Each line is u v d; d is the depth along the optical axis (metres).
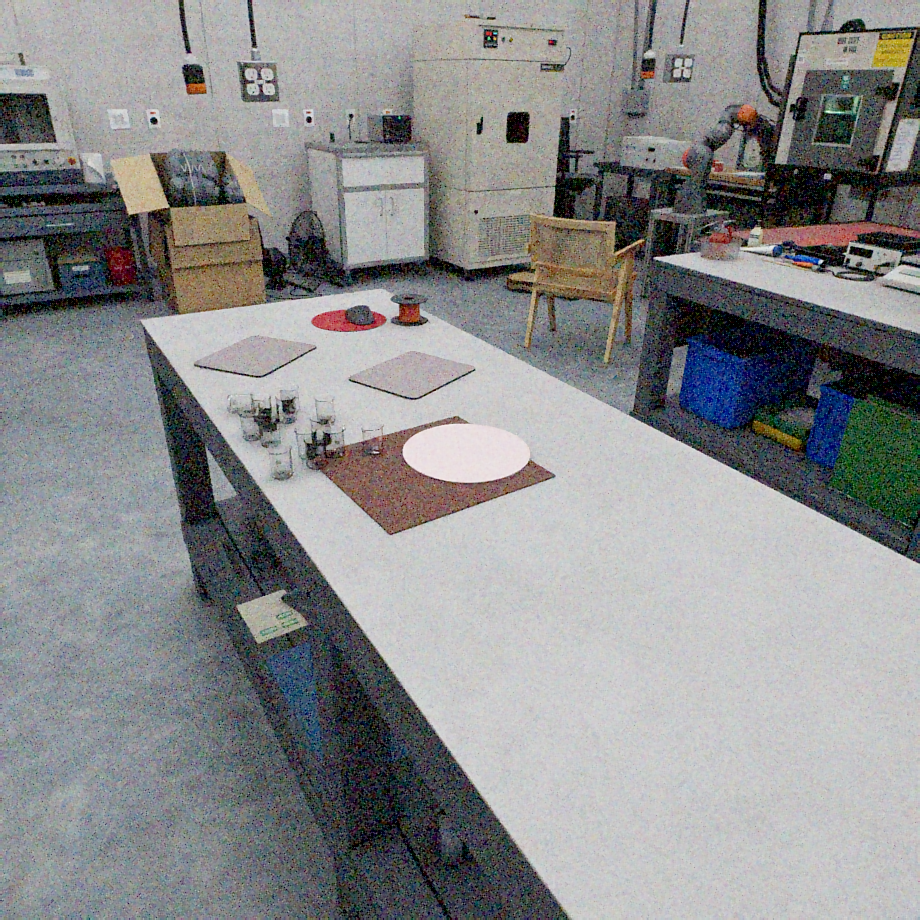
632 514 1.065
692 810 0.630
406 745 0.802
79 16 4.881
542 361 4.220
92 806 1.596
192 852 1.504
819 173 4.496
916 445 2.063
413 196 5.677
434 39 5.446
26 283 4.844
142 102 5.274
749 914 0.551
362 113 6.136
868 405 2.163
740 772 0.666
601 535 1.014
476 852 0.693
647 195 7.215
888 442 2.133
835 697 0.750
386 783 1.196
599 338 4.624
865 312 2.061
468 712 0.724
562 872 0.578
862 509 2.224
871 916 0.552
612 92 7.338
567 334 4.687
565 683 0.761
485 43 5.084
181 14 1.976
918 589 0.916
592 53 7.058
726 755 0.683
